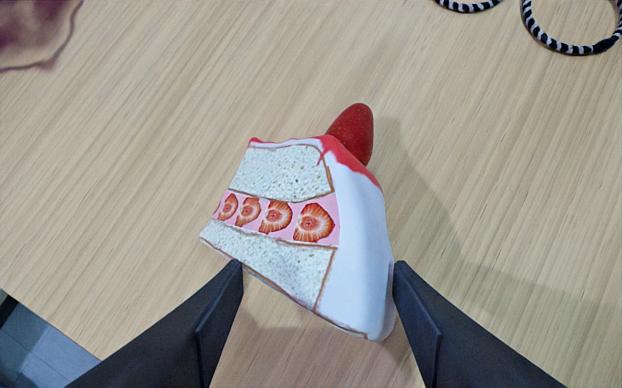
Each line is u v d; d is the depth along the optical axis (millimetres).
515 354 73
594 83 183
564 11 194
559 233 167
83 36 215
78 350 1193
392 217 175
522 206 171
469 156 179
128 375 66
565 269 163
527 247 167
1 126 205
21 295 180
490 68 190
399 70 194
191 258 178
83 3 221
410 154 182
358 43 200
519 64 189
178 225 182
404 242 172
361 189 124
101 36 214
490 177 176
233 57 204
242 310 170
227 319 110
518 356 72
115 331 172
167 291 175
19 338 1218
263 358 164
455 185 176
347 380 159
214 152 191
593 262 163
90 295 177
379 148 184
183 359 77
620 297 159
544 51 190
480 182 176
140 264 179
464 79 189
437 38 196
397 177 180
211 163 189
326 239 112
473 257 168
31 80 211
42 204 191
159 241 181
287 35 204
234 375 163
